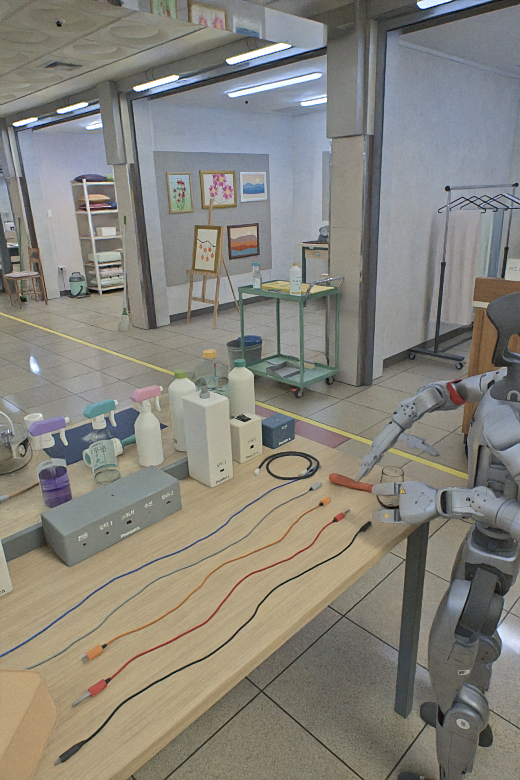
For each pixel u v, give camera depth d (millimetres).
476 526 1176
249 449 1526
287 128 7339
